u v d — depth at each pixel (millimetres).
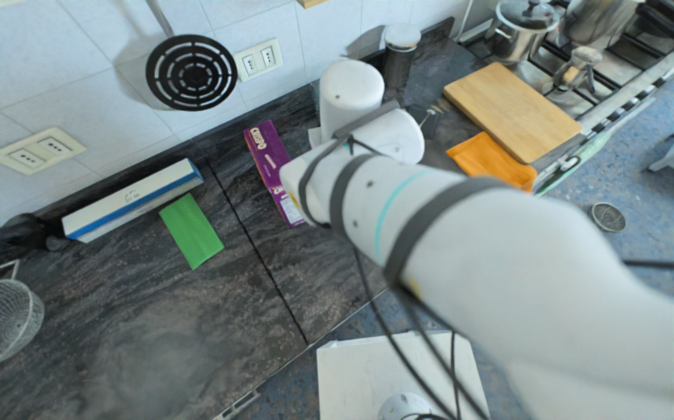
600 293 116
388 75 881
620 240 1604
